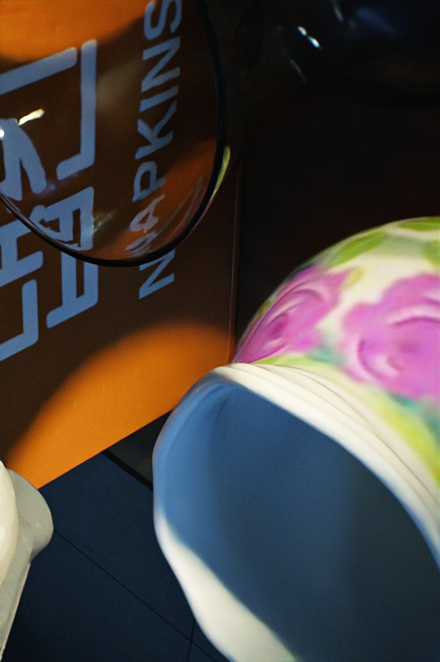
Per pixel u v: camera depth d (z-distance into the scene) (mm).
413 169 267
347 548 275
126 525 1788
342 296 224
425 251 223
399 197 272
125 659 1914
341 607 264
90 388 293
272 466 272
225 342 319
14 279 264
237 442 262
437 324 213
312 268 236
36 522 61
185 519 246
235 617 247
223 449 255
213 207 296
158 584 1787
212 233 300
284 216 295
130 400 304
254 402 267
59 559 1938
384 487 280
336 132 277
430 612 267
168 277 294
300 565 267
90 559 1881
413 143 264
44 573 1982
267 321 235
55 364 283
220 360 321
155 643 1845
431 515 197
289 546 268
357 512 278
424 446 203
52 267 270
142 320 296
